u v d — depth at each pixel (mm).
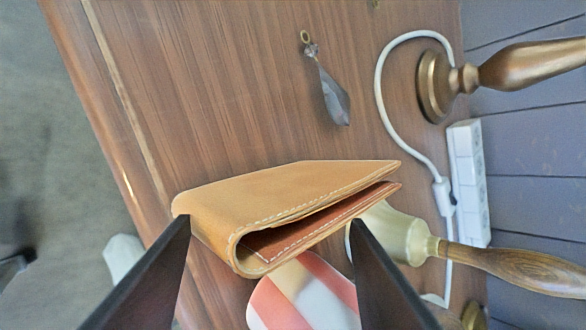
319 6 211
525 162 529
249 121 169
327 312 126
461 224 422
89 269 730
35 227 659
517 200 562
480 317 451
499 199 587
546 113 480
